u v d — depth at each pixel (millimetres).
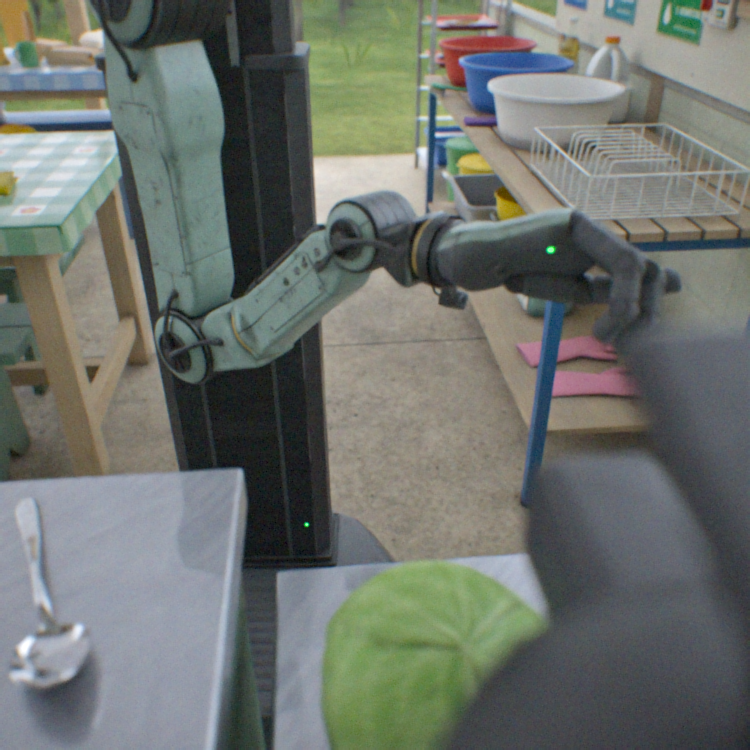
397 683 394
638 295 519
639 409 138
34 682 400
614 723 132
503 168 1841
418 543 1746
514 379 1959
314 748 489
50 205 1594
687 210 1564
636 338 142
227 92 905
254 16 865
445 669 394
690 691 137
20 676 405
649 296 529
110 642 444
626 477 220
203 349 884
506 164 1871
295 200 984
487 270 595
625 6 2250
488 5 3965
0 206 1591
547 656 156
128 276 2295
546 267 596
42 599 453
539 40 3199
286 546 1326
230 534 522
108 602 470
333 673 419
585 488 216
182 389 1142
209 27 735
